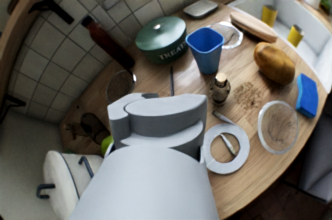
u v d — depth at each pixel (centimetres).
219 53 21.7
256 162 19.9
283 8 36.8
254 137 21.6
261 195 72.9
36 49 19.4
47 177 15.7
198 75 29.8
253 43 27.0
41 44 19.9
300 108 17.1
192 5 36.9
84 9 22.4
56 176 14.7
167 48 28.0
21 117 25.4
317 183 23.6
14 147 16.5
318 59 30.0
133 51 40.5
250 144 21.5
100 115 37.1
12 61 12.1
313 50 34.1
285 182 60.7
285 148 16.2
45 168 17.0
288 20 40.4
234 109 24.7
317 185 22.2
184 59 32.4
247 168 20.2
